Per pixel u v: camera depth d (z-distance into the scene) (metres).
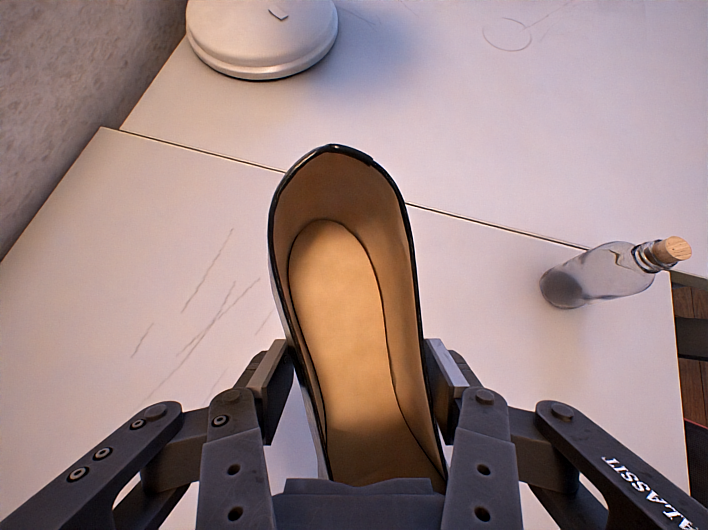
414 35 0.372
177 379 0.231
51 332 0.240
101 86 0.309
